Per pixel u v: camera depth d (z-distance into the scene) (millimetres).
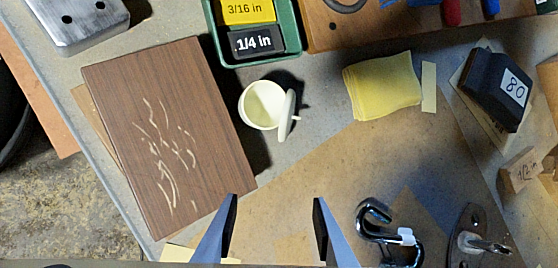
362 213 409
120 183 321
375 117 438
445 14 494
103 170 316
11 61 363
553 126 609
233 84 375
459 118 514
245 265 71
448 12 491
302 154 401
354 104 434
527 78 530
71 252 1064
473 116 527
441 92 504
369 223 428
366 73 433
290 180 391
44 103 370
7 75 586
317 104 416
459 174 501
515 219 542
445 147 495
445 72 512
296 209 390
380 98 438
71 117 310
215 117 325
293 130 399
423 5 462
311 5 405
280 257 376
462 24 510
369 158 439
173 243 334
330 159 415
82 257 1074
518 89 517
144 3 346
